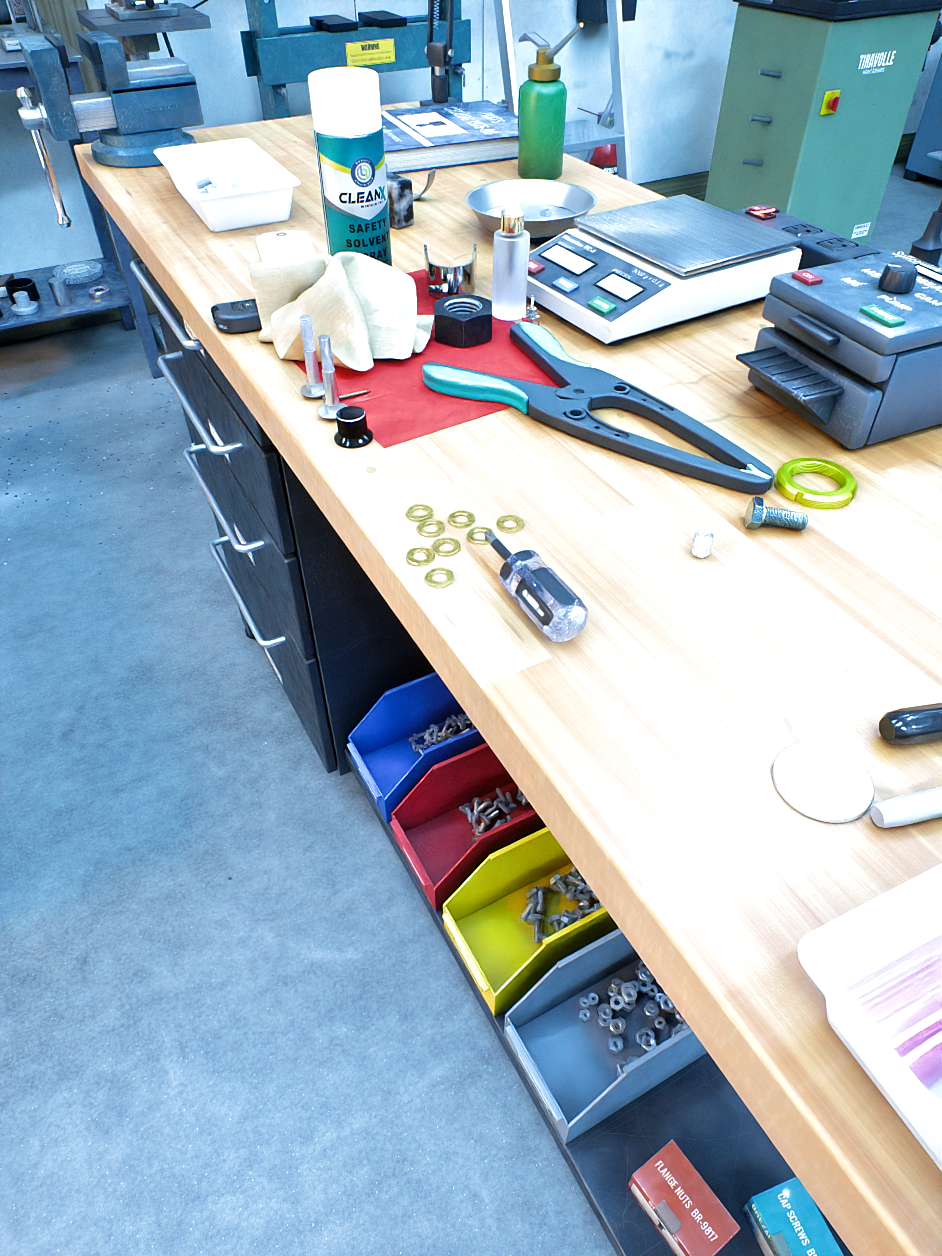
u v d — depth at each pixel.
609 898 0.399
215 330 0.789
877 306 0.589
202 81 2.750
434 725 1.391
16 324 2.471
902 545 0.546
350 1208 1.087
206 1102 1.179
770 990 0.337
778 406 0.679
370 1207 1.088
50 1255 1.053
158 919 1.378
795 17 2.847
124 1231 1.070
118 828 1.504
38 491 2.279
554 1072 1.023
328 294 0.703
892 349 0.569
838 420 0.622
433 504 0.582
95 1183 1.108
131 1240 1.063
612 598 0.510
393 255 0.926
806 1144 0.311
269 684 1.757
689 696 0.452
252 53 2.559
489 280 0.873
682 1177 0.903
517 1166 1.120
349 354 0.719
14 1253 1.054
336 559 1.141
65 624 1.894
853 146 3.099
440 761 1.253
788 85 2.957
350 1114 1.167
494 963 1.122
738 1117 0.990
